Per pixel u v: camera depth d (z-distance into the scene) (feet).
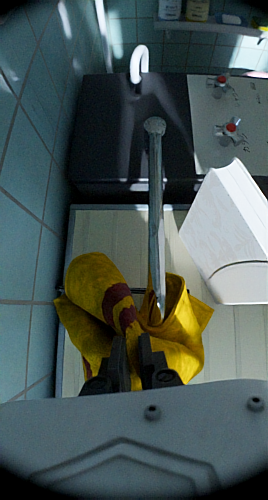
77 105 1.399
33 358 0.863
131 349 0.431
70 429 0.172
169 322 0.776
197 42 2.578
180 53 2.742
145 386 0.338
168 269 1.097
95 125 1.243
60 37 1.032
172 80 1.318
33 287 0.882
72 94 1.290
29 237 0.850
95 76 1.352
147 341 0.413
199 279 1.079
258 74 2.541
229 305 1.041
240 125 1.210
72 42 1.218
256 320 1.018
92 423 0.177
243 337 1.001
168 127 1.221
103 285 0.588
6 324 0.693
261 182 1.126
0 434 0.166
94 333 0.588
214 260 0.838
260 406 0.166
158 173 0.880
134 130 1.223
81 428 0.172
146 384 0.326
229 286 0.801
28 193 0.836
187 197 1.351
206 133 1.201
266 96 1.256
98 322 0.692
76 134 1.232
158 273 0.734
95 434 0.165
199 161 1.155
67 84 1.194
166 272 1.003
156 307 0.714
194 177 1.133
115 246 1.133
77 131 1.237
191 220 0.887
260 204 0.555
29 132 0.820
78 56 1.354
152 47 2.678
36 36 0.791
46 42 0.886
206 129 1.208
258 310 1.029
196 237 0.916
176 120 1.232
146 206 1.178
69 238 1.147
